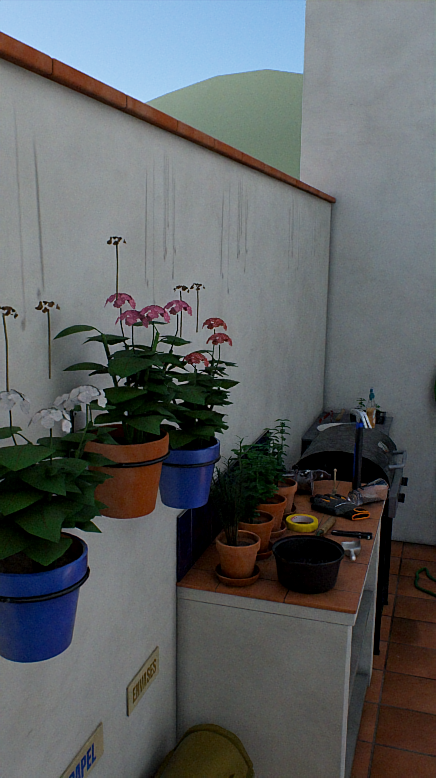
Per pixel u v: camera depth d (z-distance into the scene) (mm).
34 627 1039
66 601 1059
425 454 4430
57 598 1042
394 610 3693
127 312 1267
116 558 1669
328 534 2451
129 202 1604
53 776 1447
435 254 4206
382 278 4319
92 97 1401
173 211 1863
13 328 1203
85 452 1138
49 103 1262
